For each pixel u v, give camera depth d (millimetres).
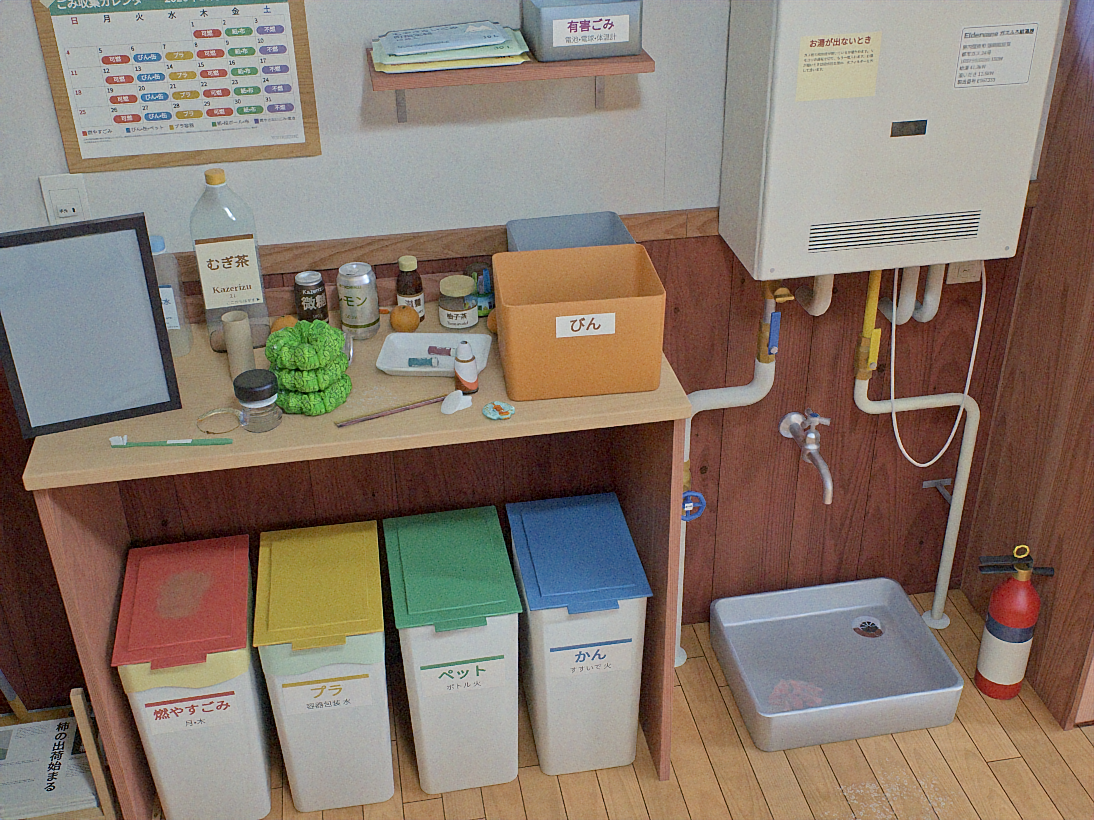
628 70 1927
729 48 2091
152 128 2021
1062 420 2364
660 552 2165
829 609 2746
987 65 1952
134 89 1985
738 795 2353
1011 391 2540
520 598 2385
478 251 2220
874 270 2277
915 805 2325
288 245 2156
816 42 1884
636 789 2369
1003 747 2444
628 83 2132
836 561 2759
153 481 2351
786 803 2334
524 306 1848
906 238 2083
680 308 2364
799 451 2586
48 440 1866
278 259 2162
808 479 2628
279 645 2103
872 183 2021
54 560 1897
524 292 2053
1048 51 1959
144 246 1796
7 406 2222
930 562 2810
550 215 2230
